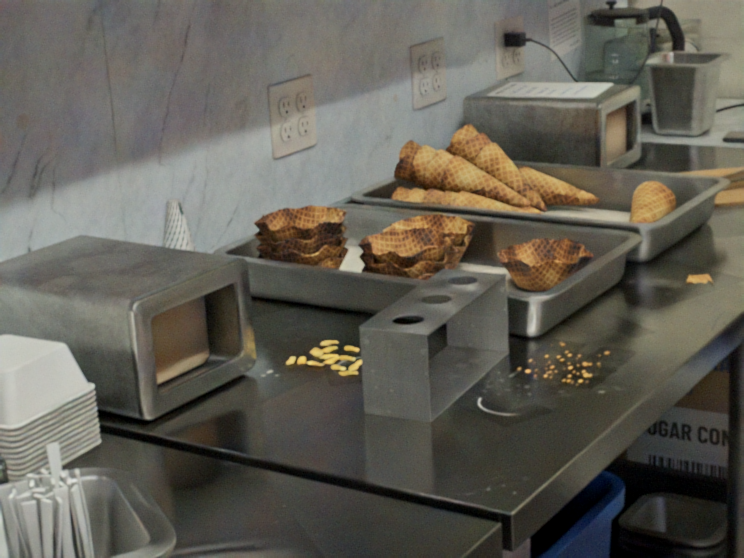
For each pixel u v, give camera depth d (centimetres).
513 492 137.7
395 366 155.3
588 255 195.7
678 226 212.7
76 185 188.5
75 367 152.3
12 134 178.2
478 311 174.7
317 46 230.5
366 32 242.0
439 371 169.6
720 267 203.0
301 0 225.6
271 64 220.9
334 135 237.4
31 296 163.6
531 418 154.8
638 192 223.5
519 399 160.2
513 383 164.9
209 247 213.1
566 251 200.2
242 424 157.8
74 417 151.8
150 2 196.5
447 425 154.3
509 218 214.9
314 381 169.2
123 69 193.5
